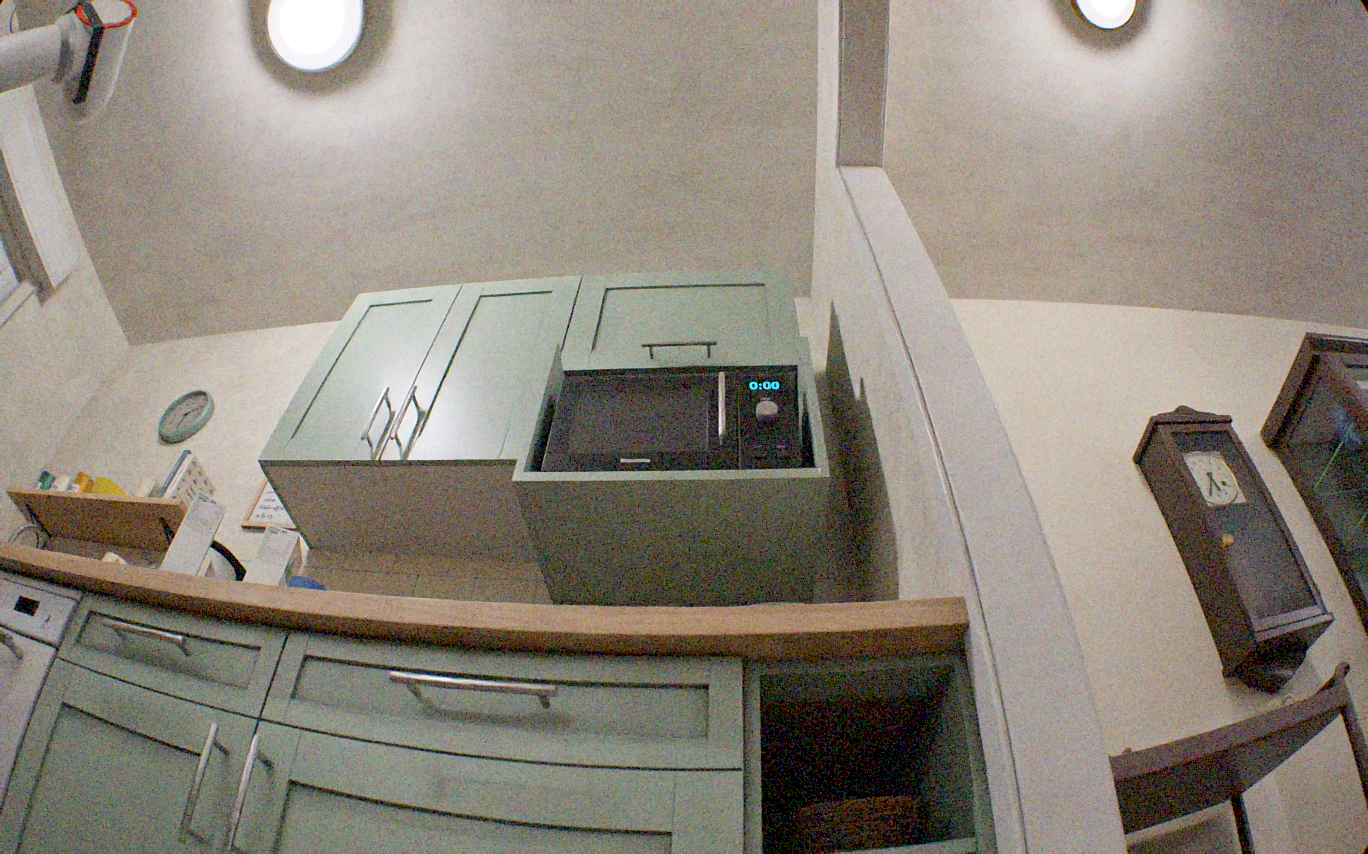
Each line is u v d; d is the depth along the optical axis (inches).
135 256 88.92
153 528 62.41
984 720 26.61
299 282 93.58
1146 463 65.95
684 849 24.64
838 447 72.99
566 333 68.25
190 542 37.84
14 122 60.00
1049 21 64.95
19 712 26.19
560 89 75.56
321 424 60.79
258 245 89.04
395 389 63.26
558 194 84.92
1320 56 56.90
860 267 57.78
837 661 31.44
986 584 29.75
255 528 68.27
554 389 59.93
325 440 58.64
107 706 28.01
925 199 82.96
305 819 25.27
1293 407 62.20
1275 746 29.32
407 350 67.79
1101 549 60.26
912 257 50.85
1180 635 51.81
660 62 73.21
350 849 24.44
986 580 29.91
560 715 29.71
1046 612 28.25
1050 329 86.64
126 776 25.33
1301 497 60.90
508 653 31.82
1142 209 79.83
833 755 40.10
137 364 96.66
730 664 30.93
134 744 26.85
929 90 73.22
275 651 31.67
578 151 80.98
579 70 73.96
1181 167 74.51
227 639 32.08
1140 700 48.08
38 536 64.65
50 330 79.92
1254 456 66.65
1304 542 56.25
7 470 70.08
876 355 53.02
